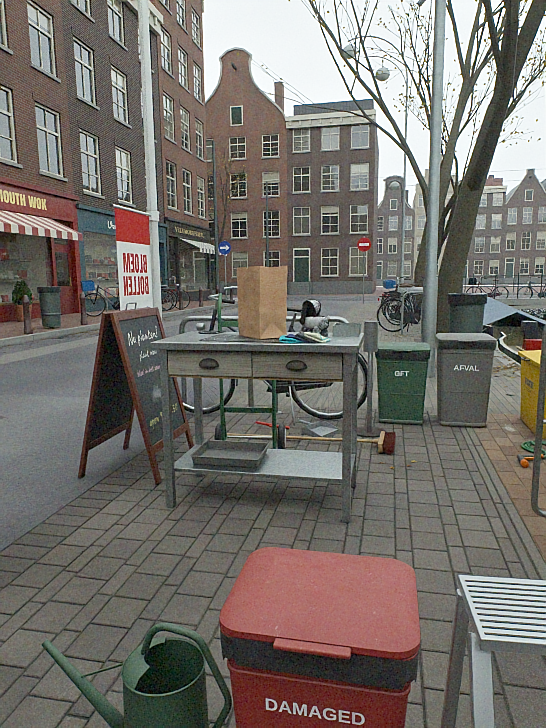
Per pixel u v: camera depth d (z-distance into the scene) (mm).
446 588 2032
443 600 1956
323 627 999
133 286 3814
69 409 4935
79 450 3738
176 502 2847
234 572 2160
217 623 1844
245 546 2370
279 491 2978
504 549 2316
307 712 1033
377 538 2426
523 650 985
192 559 2265
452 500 2831
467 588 1153
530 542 2372
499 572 2136
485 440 3852
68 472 3311
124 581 2112
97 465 3430
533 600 1105
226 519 2638
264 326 2645
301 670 1001
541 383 2235
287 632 1000
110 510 2759
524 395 4244
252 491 2983
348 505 2569
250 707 1060
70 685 1568
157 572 2168
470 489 2972
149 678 1373
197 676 1238
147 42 3874
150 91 3932
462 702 1487
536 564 2191
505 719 1428
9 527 2580
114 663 1656
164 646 1375
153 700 1188
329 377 2489
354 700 1004
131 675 1226
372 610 1038
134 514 2706
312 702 1025
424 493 2923
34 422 4495
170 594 2015
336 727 1026
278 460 2880
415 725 1414
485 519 2601
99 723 1431
